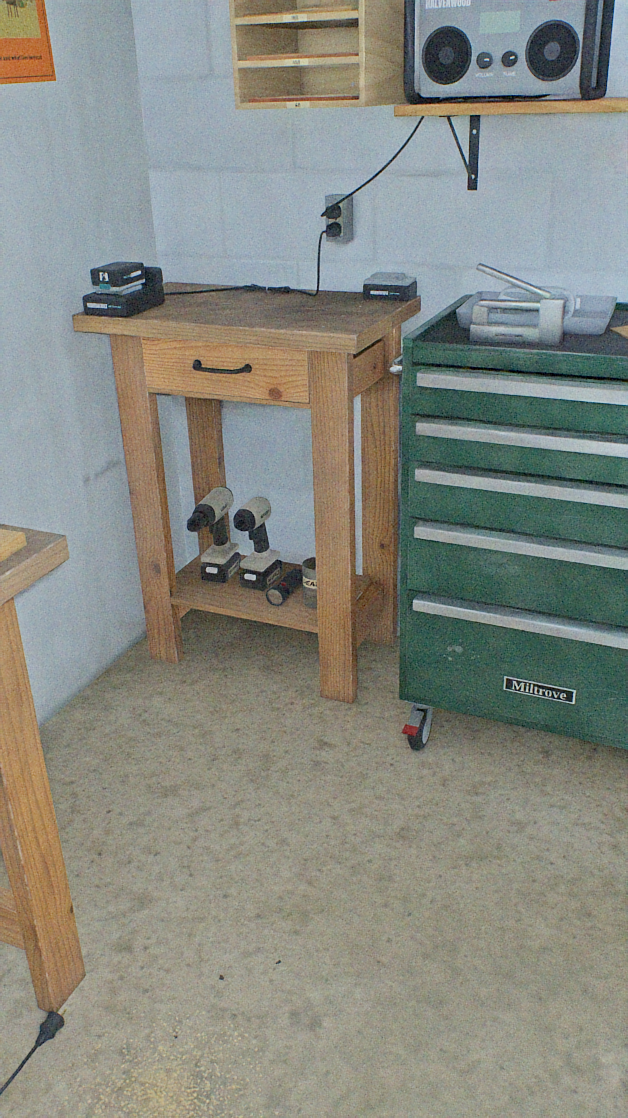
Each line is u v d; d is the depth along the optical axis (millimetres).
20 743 1432
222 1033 1594
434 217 2188
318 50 2136
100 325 2166
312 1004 1639
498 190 2108
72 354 2265
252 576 2521
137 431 2337
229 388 2176
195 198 2406
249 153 2300
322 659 2402
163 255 2513
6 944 1774
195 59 2258
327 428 2122
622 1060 1530
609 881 1869
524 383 1735
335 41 2113
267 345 2018
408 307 2197
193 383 2209
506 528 1906
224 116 2287
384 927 1783
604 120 1969
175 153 2376
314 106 1899
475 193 2130
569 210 2067
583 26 1719
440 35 1820
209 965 1718
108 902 1858
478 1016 1609
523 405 1787
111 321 2150
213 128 2310
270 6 2010
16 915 1598
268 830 2024
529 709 2062
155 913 1830
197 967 1715
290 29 2104
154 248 2505
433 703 2186
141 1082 1520
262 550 2542
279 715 2392
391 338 2292
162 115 2349
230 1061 1548
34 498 2219
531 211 2099
